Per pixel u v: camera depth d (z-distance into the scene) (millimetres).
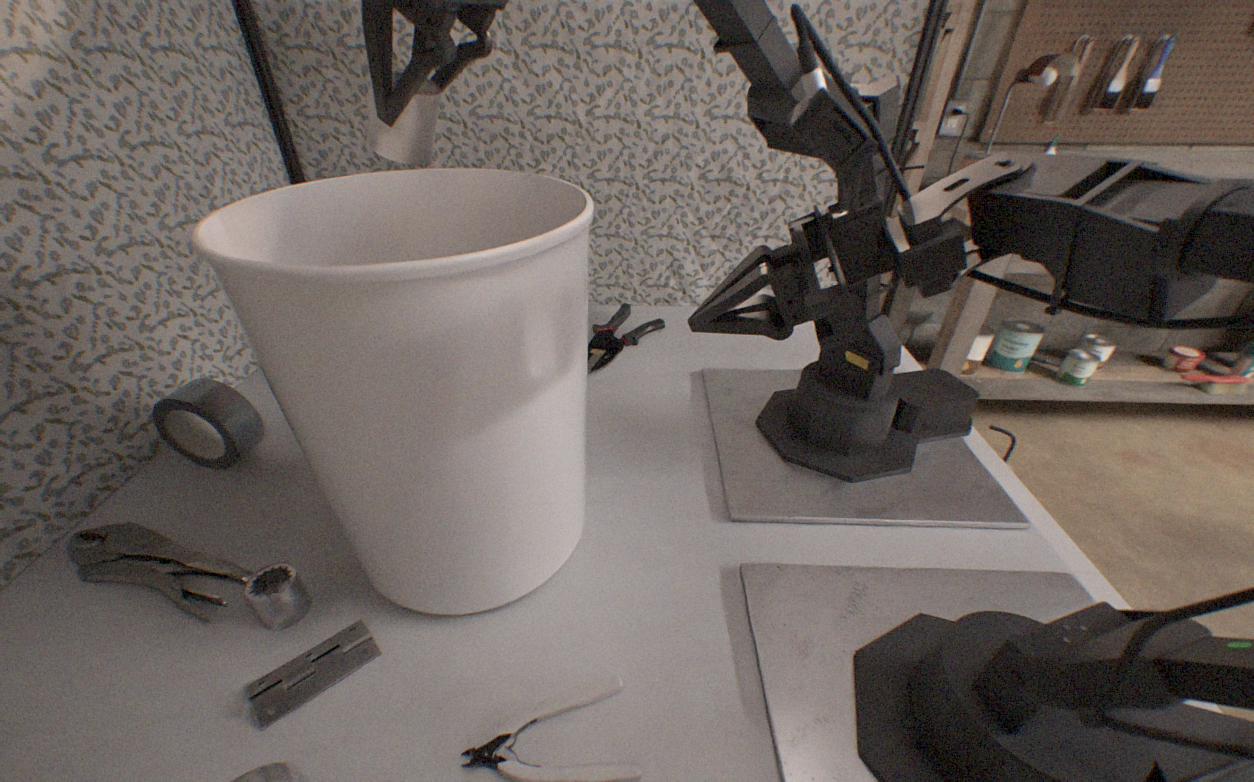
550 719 442
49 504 593
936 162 2161
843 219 342
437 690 462
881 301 2030
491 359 364
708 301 411
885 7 832
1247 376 2177
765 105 445
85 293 628
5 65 544
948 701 375
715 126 935
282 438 757
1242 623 1507
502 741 420
